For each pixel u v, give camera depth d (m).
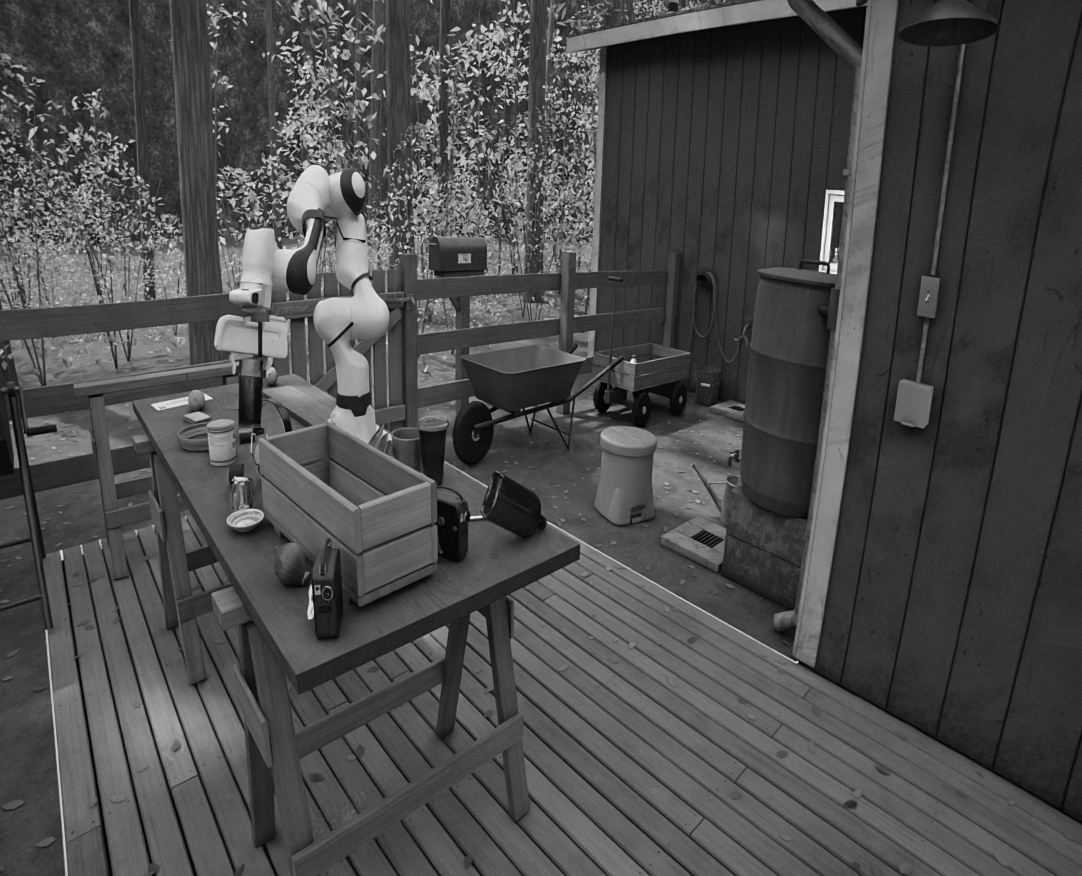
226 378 3.183
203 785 1.870
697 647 2.681
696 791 1.970
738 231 6.034
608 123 7.074
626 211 7.056
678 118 6.364
